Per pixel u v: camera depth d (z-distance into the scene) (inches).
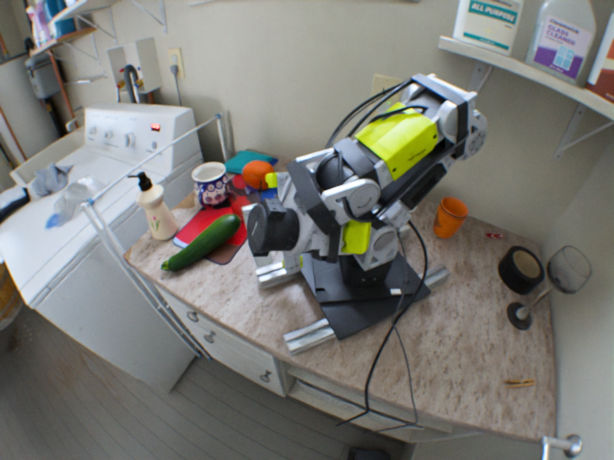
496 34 11.16
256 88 28.29
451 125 10.39
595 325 11.80
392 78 21.25
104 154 33.08
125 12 26.48
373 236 14.30
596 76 9.07
